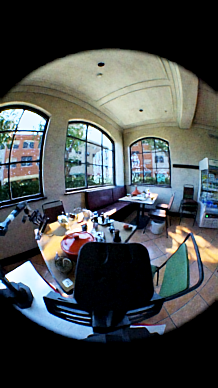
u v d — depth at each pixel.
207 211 1.151
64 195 1.379
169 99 0.741
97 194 1.978
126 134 2.749
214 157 1.084
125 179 3.172
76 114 1.189
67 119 1.082
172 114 1.237
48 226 0.624
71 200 1.509
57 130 1.014
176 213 2.229
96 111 1.538
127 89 0.771
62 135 1.126
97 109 1.483
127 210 2.473
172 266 0.290
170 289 0.151
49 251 0.382
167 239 1.330
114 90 0.825
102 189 2.092
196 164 1.597
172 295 0.111
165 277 0.268
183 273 0.165
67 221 0.664
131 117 1.855
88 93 0.854
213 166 0.913
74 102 1.001
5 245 0.396
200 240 0.945
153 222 1.610
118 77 0.445
